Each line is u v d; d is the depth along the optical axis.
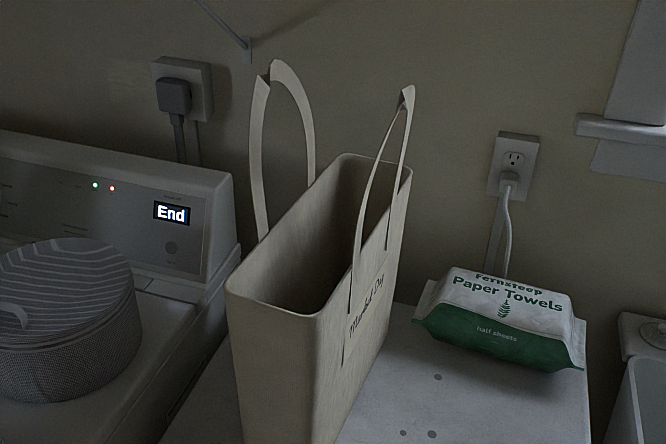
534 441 0.919
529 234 1.145
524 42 0.962
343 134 1.145
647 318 1.136
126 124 1.284
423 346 1.070
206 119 1.167
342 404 0.870
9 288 0.852
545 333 0.963
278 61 0.713
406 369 1.025
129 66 1.202
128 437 0.913
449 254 1.223
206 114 1.167
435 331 1.034
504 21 0.954
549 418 0.955
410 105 0.694
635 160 0.997
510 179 1.032
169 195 1.072
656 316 1.162
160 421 1.008
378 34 1.023
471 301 0.998
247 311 0.663
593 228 1.101
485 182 1.113
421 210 1.186
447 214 1.174
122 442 0.899
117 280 0.880
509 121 1.038
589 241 1.117
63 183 1.123
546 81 0.985
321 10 1.029
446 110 1.060
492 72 1.002
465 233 1.185
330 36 1.049
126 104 1.255
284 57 1.095
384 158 1.147
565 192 1.079
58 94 1.293
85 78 1.250
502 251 1.183
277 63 0.712
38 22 1.210
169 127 1.255
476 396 0.984
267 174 1.247
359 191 0.958
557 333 0.958
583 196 1.073
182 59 1.153
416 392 0.986
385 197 0.944
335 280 1.050
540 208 1.110
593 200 1.072
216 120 1.212
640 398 1.099
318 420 0.756
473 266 1.222
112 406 0.872
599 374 1.277
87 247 0.938
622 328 1.119
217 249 1.104
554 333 0.959
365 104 1.099
